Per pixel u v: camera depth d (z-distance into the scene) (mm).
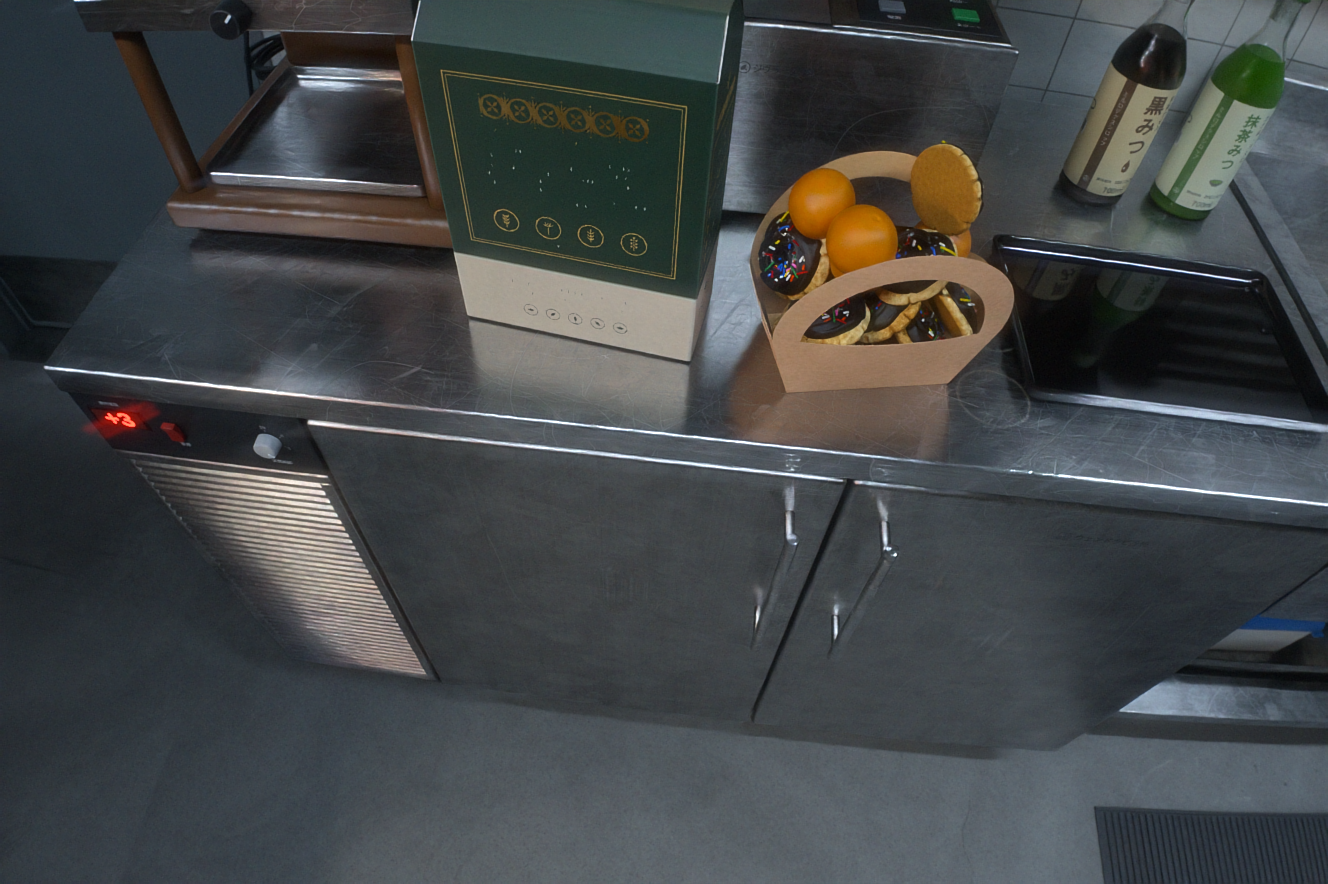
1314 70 902
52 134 1323
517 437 659
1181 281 762
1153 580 727
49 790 1164
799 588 817
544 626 974
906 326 627
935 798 1215
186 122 1284
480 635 1022
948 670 943
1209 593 736
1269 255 820
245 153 777
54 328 1773
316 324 697
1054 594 768
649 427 637
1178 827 1179
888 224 533
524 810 1192
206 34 1150
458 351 682
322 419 671
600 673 1082
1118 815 1192
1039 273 758
